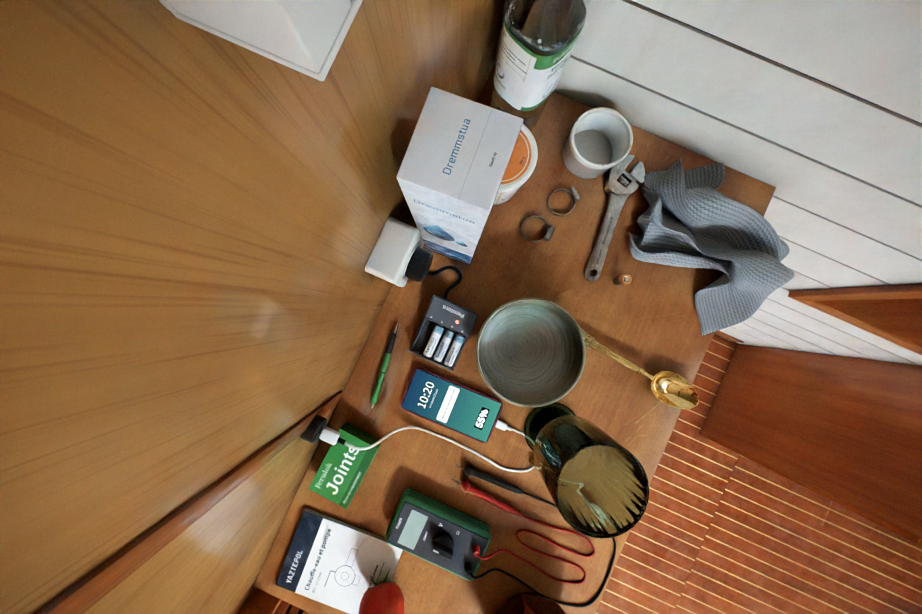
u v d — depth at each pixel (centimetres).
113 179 8.6
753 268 41.8
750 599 132.9
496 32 42.0
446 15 24.6
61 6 6.5
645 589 133.3
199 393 16.0
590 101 48.2
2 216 7.0
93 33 7.1
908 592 132.7
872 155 38.0
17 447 9.2
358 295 34.3
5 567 10.4
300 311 22.8
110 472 12.8
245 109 11.5
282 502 41.9
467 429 46.5
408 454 47.4
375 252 32.1
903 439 80.6
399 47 20.0
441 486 47.2
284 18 6.5
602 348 45.9
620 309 48.0
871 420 87.6
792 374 111.3
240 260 14.7
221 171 11.7
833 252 56.9
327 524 46.4
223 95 10.5
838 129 36.8
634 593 133.2
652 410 47.4
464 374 47.7
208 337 14.9
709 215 42.8
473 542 43.8
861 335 82.1
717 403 133.6
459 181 22.2
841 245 54.4
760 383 120.4
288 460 36.2
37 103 6.8
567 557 46.7
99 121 7.8
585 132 48.5
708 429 132.4
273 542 47.0
